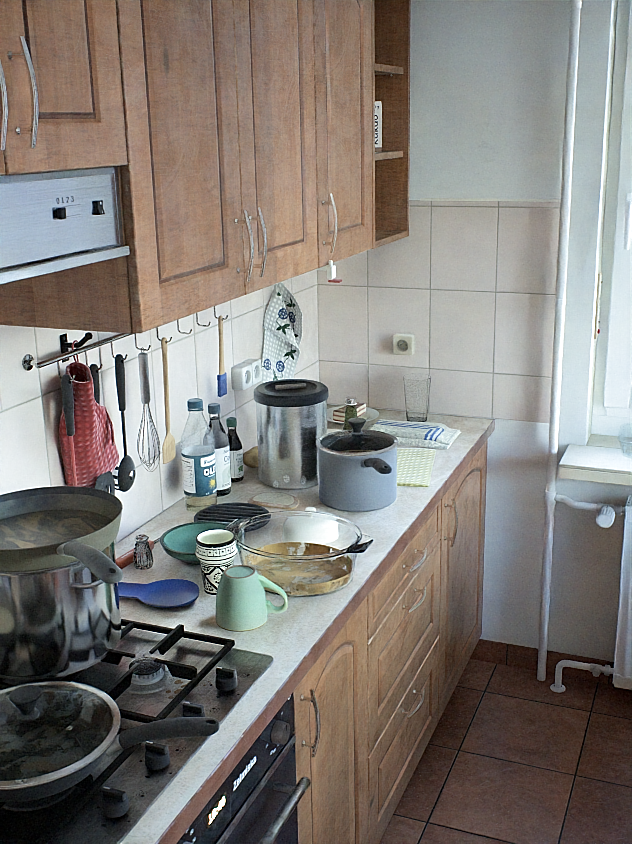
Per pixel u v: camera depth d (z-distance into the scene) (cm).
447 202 297.7
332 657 195.6
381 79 291.9
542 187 287.0
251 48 196.2
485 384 309.0
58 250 147.6
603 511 289.3
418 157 298.0
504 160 288.9
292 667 171.4
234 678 162.9
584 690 318.3
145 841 130.4
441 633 278.6
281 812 163.3
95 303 169.2
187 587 198.2
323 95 231.2
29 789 129.0
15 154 133.9
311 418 250.7
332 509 241.2
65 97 142.8
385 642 227.5
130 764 145.3
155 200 168.5
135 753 147.8
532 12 275.0
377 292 313.9
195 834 144.5
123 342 218.8
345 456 235.1
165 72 167.0
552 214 287.3
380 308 315.1
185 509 243.1
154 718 152.8
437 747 290.9
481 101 286.7
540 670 323.2
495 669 331.5
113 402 217.3
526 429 308.9
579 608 318.8
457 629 297.8
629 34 275.9
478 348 306.7
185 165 175.8
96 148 150.8
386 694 234.5
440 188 298.1
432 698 275.6
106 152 153.3
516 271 295.7
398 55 288.1
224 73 185.9
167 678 167.2
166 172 170.1
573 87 270.8
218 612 185.1
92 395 194.8
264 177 206.0
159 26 164.0
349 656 204.2
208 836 148.6
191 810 138.5
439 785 274.2
